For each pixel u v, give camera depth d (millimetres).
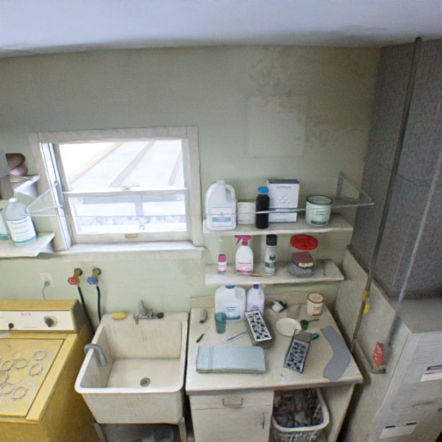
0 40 873
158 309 2017
